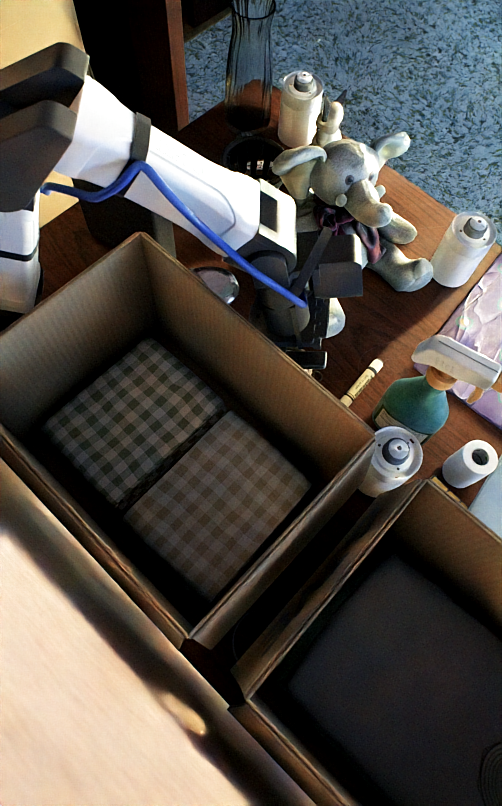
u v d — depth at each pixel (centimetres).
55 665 30.5
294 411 65.8
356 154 73.1
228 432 73.5
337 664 62.0
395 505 53.2
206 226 51.0
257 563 49.7
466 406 80.9
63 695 27.7
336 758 62.7
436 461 77.4
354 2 231.3
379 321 85.8
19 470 58.4
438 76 216.2
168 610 49.1
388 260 85.8
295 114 92.3
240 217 51.9
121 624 64.2
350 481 57.2
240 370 69.9
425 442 76.6
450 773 58.7
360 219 74.3
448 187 194.9
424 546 65.4
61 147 42.3
